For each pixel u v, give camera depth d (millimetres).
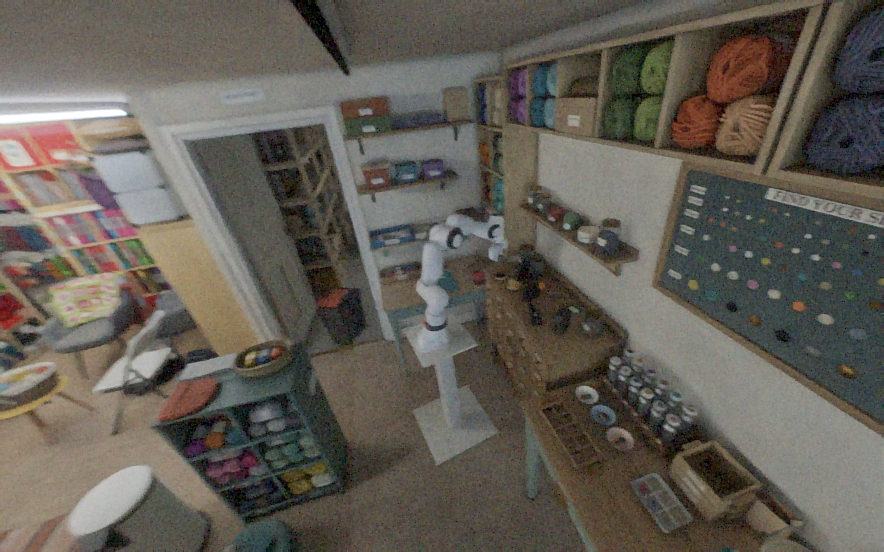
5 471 2419
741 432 1124
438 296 1696
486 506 1884
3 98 1632
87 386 3130
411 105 2306
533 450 1650
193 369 1690
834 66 567
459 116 2274
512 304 1968
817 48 570
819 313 831
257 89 2046
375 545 1778
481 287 2525
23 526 2062
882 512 801
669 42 869
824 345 835
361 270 4628
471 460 2124
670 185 1189
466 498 1932
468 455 2155
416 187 2589
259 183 3020
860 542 858
